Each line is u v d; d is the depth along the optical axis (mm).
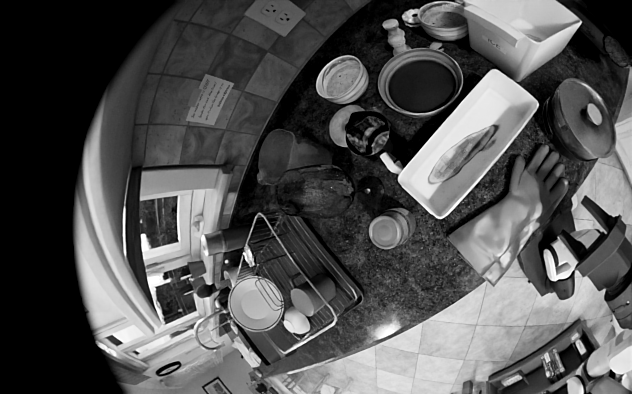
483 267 318
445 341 1349
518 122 256
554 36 75
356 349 520
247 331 1073
